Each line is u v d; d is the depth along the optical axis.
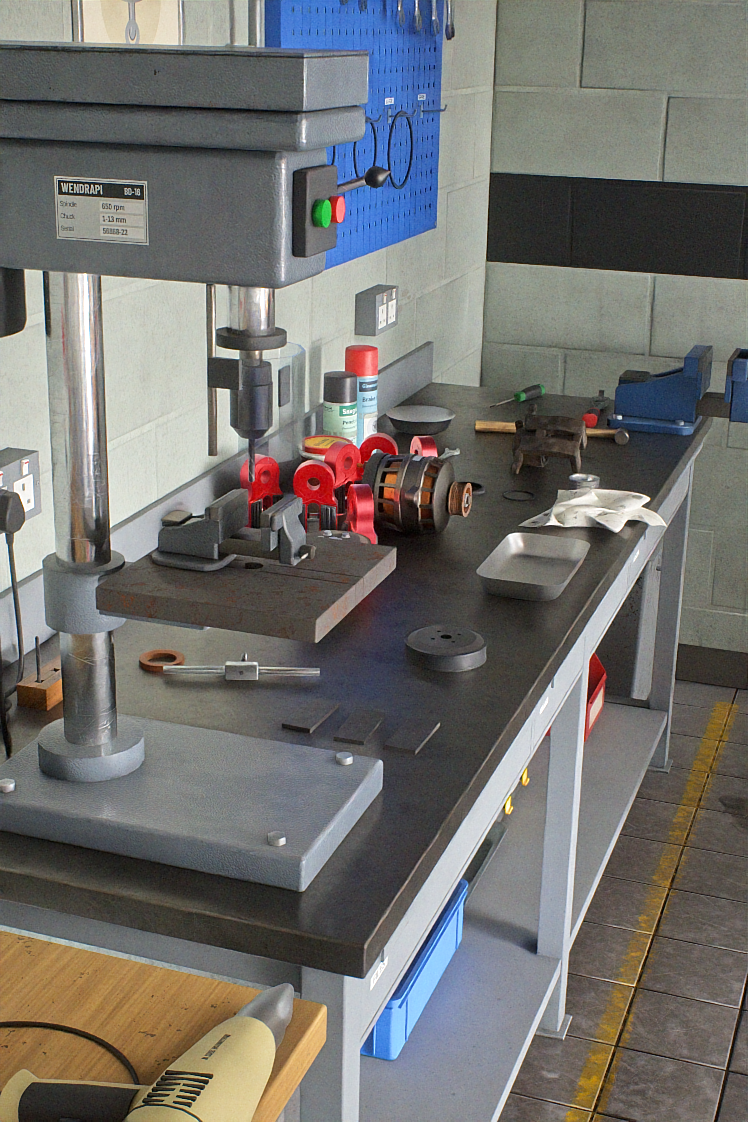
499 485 3.033
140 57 1.438
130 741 1.779
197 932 1.587
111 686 1.762
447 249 3.913
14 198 1.552
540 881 3.078
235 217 1.481
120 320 2.364
